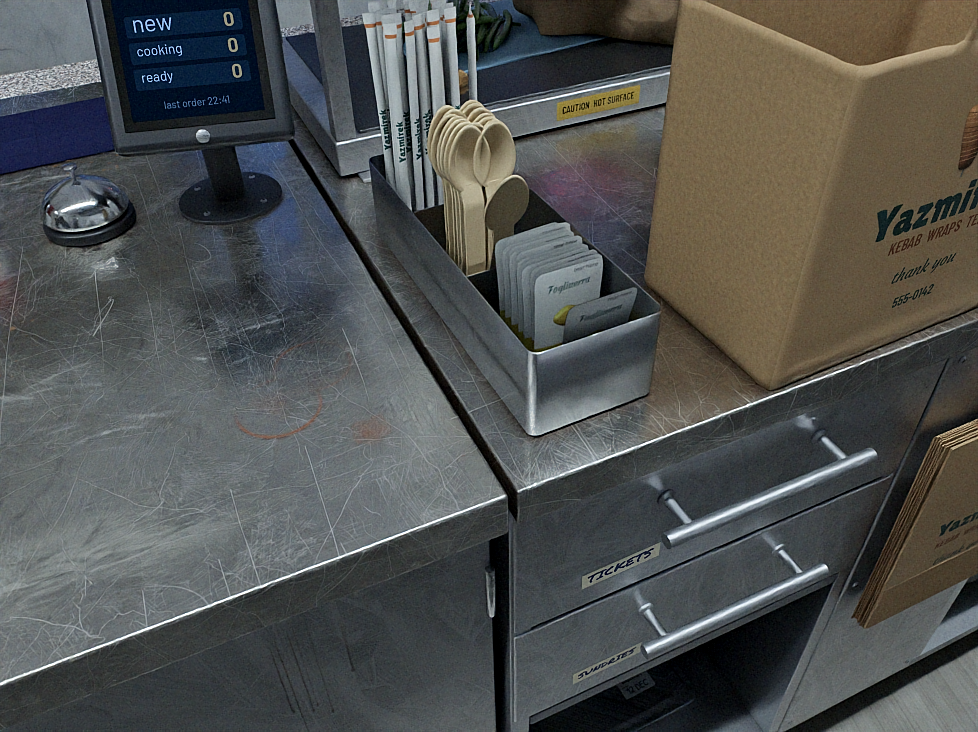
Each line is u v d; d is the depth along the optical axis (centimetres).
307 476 54.7
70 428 58.7
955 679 136.6
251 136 71.7
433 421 58.4
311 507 52.7
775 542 77.4
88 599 47.8
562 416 56.6
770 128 51.2
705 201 59.3
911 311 62.3
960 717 131.7
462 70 89.7
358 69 97.4
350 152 84.5
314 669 59.4
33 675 44.5
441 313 66.5
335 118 81.8
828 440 67.3
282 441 57.2
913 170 51.7
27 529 51.9
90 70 111.8
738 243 57.5
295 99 96.5
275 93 71.4
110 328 67.6
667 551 69.3
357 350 64.6
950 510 83.6
